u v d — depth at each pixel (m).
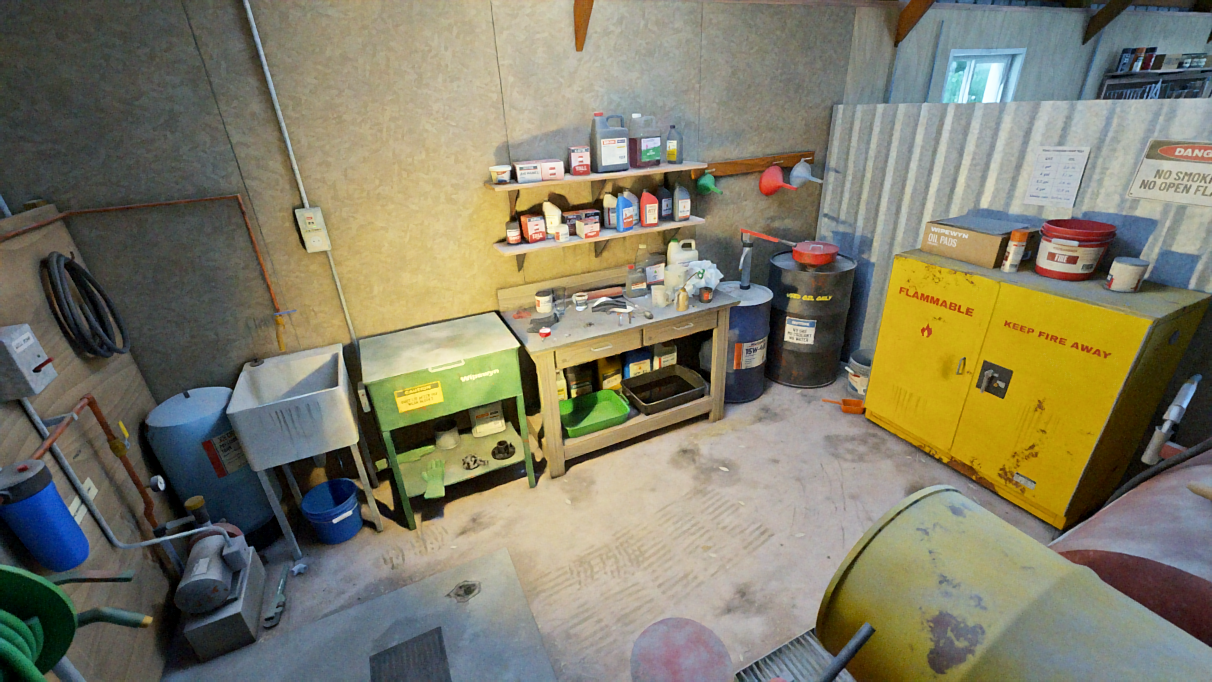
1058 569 1.065
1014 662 0.957
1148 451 1.943
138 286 2.218
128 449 2.087
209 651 2.020
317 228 2.393
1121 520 1.485
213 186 2.203
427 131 2.484
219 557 2.045
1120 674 0.883
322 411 2.243
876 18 3.403
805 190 3.694
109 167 2.037
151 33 1.949
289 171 2.301
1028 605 0.997
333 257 2.510
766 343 3.456
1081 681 0.896
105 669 1.651
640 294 3.087
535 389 3.315
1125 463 2.438
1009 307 2.337
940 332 2.659
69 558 1.467
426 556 2.454
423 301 2.784
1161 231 2.192
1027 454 2.410
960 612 1.046
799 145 3.517
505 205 2.785
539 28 2.531
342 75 2.255
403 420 2.357
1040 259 2.371
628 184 3.060
